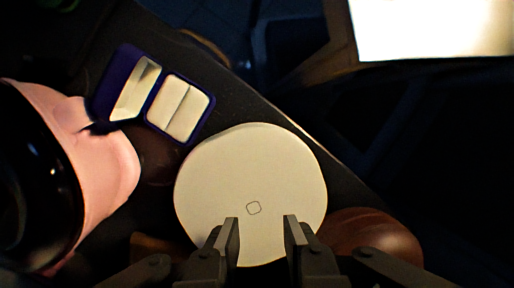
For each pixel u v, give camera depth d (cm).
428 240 64.5
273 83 89.0
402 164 100.7
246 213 14.4
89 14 13.8
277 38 75.9
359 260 5.8
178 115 14.9
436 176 78.0
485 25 17.6
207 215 14.2
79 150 9.6
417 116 110.6
